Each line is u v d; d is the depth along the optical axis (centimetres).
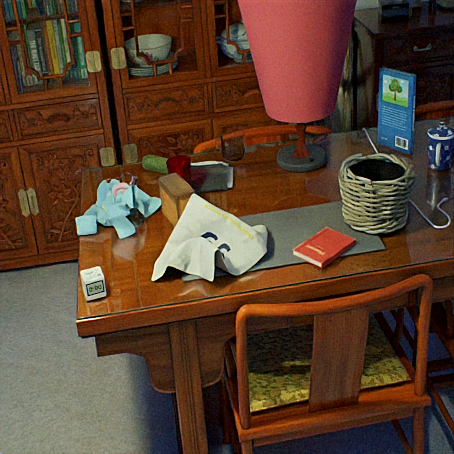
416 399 219.8
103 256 219.5
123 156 357.3
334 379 210.2
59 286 366.6
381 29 352.8
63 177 357.7
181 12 334.0
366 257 207.9
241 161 265.3
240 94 353.3
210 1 333.3
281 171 256.2
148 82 344.3
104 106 345.9
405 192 208.8
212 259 197.8
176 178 230.7
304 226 222.7
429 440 265.8
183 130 356.4
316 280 200.1
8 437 283.8
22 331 338.6
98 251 222.1
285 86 235.6
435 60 360.0
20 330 339.4
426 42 356.3
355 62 391.2
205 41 340.3
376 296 194.4
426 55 359.0
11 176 354.1
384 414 222.2
